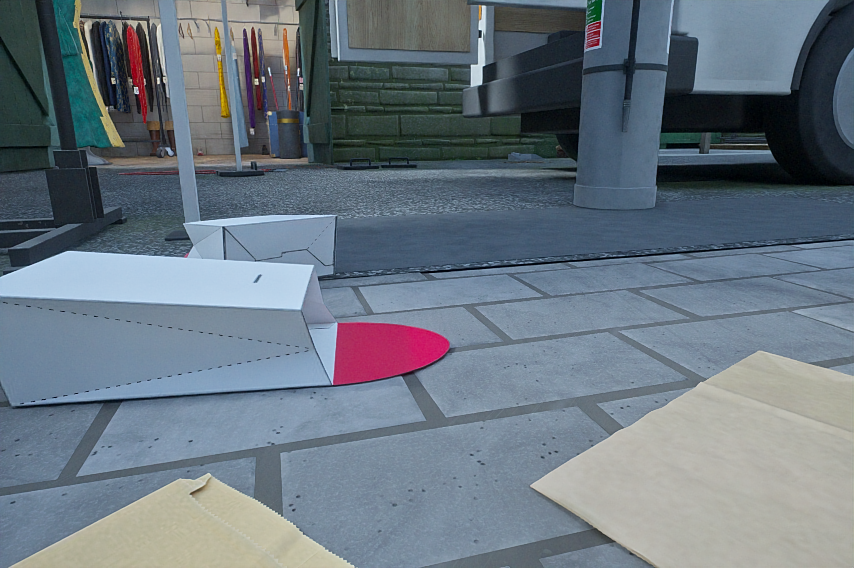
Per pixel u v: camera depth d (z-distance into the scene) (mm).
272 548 232
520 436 322
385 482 281
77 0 4253
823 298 590
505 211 1318
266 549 231
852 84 1792
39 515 258
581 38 2008
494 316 545
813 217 1169
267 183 2297
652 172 1334
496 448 310
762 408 348
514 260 785
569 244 897
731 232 995
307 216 698
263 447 316
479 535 243
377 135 4491
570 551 234
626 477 278
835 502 258
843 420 331
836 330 494
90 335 362
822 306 568
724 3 1578
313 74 3804
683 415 341
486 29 2883
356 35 2679
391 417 347
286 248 650
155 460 303
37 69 3563
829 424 326
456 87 4574
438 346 459
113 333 364
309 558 228
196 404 367
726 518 249
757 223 1096
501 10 3041
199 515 254
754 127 2028
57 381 365
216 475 287
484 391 382
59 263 431
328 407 360
